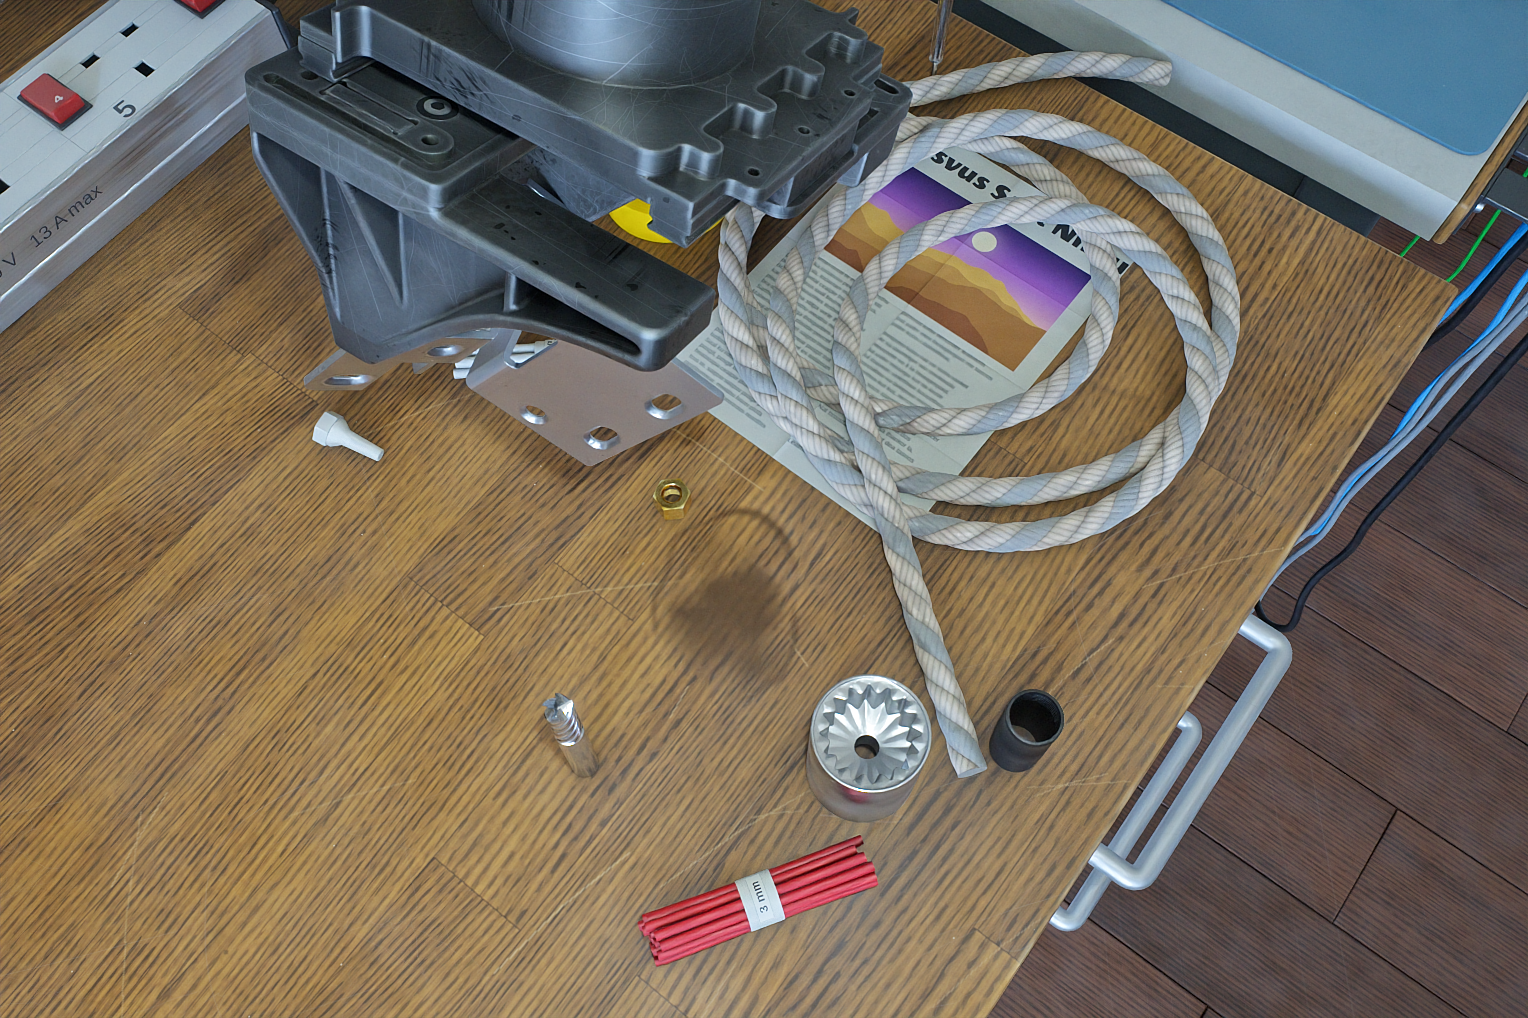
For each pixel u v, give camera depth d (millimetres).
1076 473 513
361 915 455
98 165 547
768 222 578
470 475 527
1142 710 484
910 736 444
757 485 524
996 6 665
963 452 529
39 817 470
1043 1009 1133
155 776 476
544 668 492
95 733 483
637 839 465
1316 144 604
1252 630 584
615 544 513
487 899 457
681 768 476
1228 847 1190
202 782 475
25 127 549
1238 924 1162
